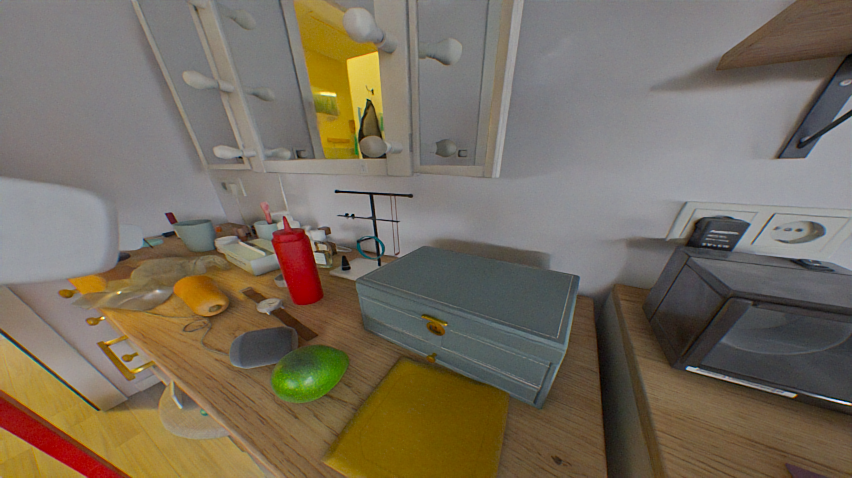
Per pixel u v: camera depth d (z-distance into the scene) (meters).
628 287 0.421
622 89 0.330
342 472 0.207
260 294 0.481
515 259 0.514
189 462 0.734
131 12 0.731
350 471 0.208
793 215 0.303
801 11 0.173
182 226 0.666
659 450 0.187
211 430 0.468
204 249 0.716
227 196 0.981
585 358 0.325
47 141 0.668
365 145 0.414
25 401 0.925
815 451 0.185
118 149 0.774
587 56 0.332
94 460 0.516
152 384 0.983
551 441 0.230
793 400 0.224
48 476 0.704
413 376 0.298
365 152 0.423
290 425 0.246
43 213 0.066
